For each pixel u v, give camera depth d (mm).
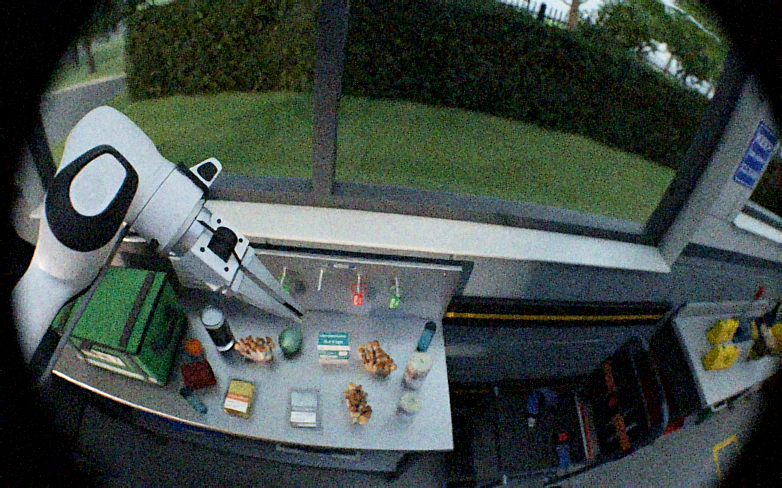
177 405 678
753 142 577
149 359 623
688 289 1052
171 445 1230
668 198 914
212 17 3558
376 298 919
